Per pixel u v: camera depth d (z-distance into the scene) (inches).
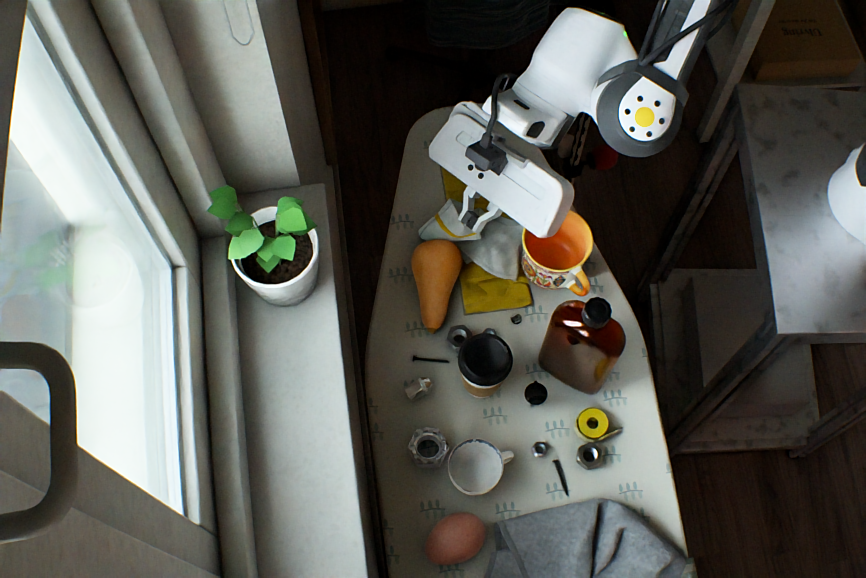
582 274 46.46
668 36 39.58
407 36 99.74
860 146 54.21
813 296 50.19
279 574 36.75
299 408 39.58
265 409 39.58
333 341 40.77
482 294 49.23
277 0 41.88
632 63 39.92
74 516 16.81
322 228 42.96
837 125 54.82
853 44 85.10
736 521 78.51
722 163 62.48
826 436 72.68
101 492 22.36
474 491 44.60
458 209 49.44
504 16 77.89
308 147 54.12
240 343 40.78
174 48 32.82
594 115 43.42
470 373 43.18
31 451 18.12
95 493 21.87
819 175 53.35
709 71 97.76
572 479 45.27
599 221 90.48
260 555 37.07
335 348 40.64
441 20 78.25
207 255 40.32
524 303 48.98
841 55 84.49
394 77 97.54
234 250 37.09
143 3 28.09
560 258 49.73
